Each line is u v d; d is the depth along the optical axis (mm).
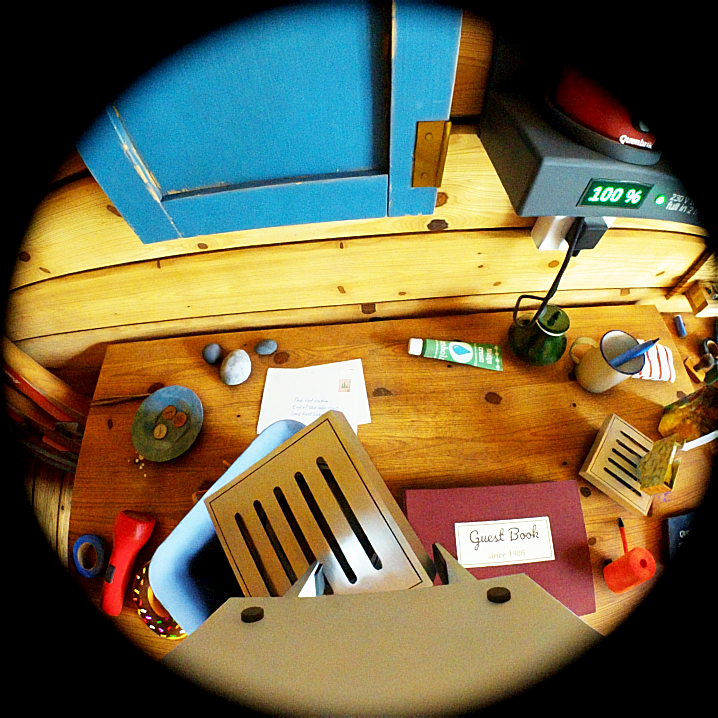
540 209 224
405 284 488
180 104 175
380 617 72
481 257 445
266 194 236
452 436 450
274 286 472
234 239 386
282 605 82
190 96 172
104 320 507
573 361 472
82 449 457
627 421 446
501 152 238
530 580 81
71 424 644
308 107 189
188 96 172
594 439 438
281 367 508
